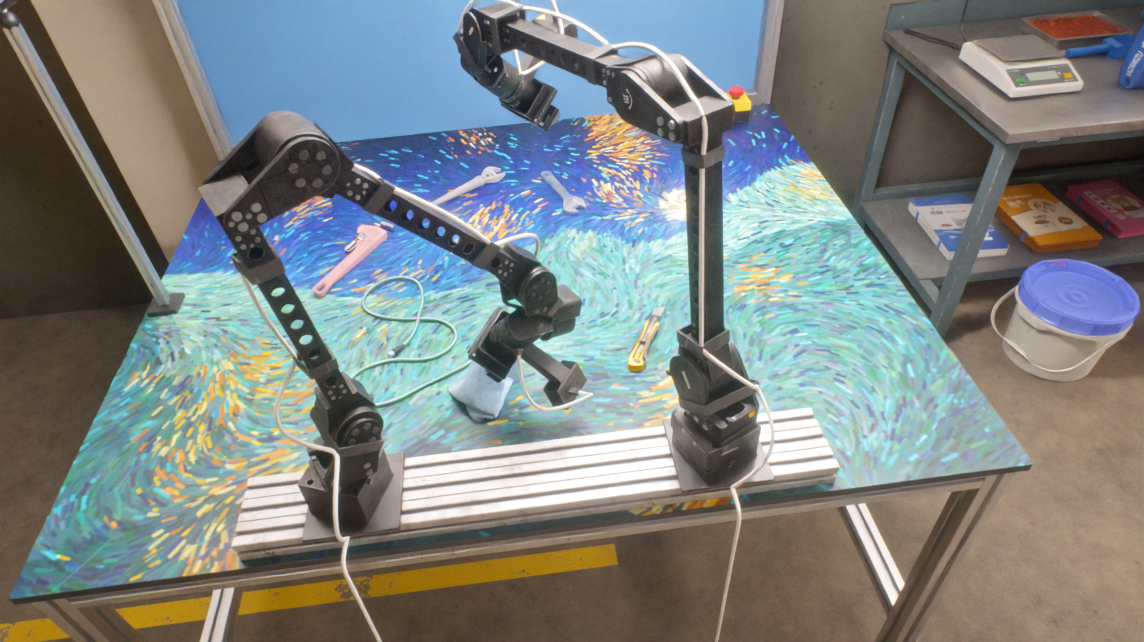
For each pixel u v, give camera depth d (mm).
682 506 1098
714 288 949
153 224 2207
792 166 1805
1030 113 1898
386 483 1090
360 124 1999
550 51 1019
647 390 1276
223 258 1639
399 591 1853
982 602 1754
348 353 1386
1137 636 1676
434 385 1312
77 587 1050
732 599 1792
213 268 1613
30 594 1046
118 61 1884
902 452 1150
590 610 1790
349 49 1863
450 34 1867
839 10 2340
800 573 1833
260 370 1364
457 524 1076
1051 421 2145
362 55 1877
